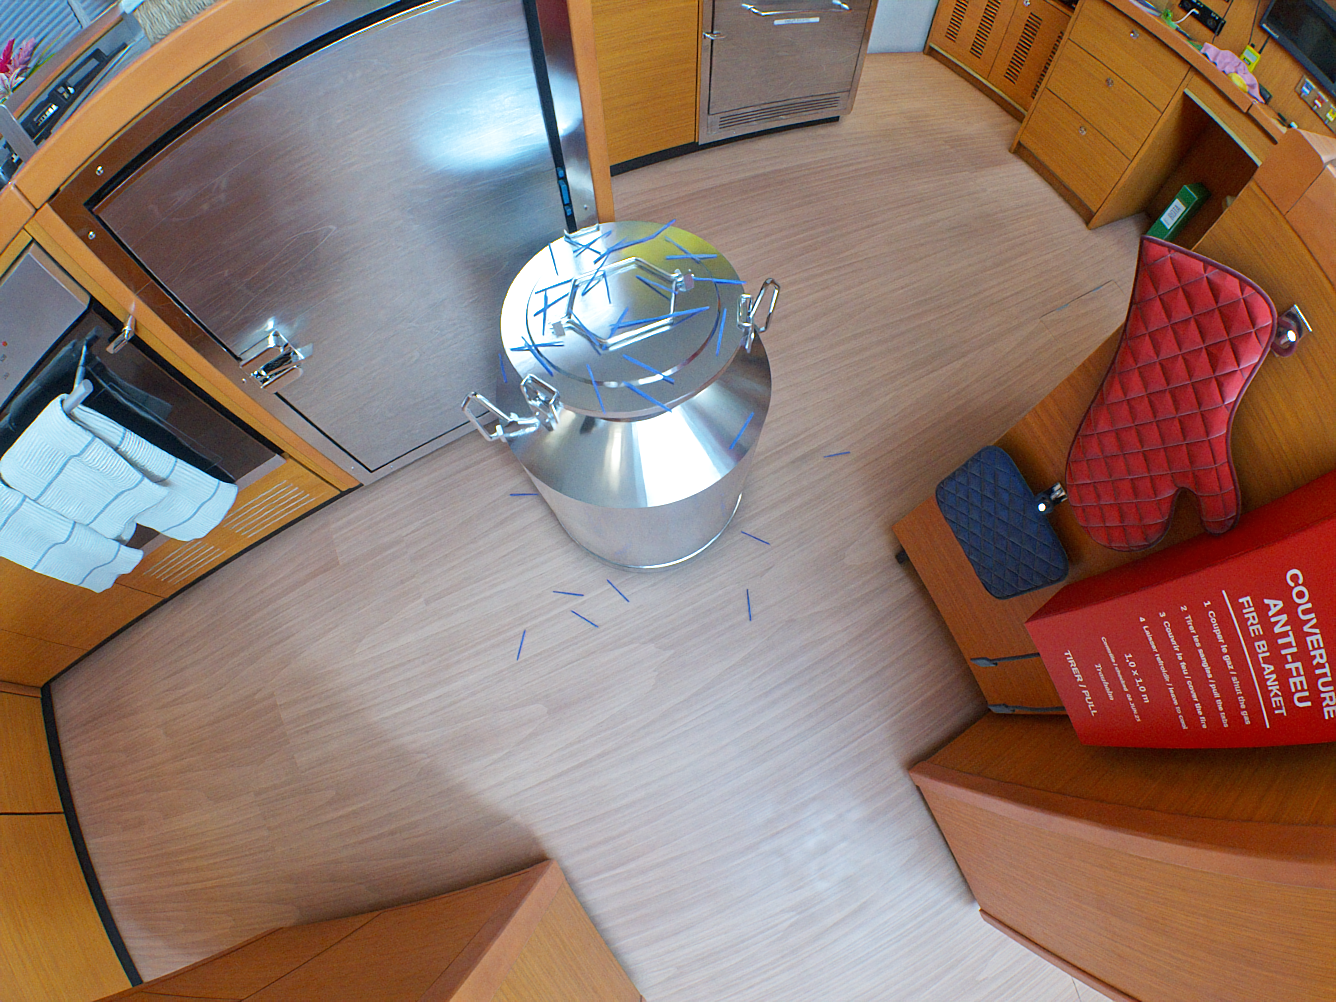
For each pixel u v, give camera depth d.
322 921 0.702
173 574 0.837
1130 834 0.286
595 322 0.543
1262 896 0.130
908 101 1.591
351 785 0.826
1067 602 0.467
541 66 0.490
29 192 0.199
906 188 1.378
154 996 0.234
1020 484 0.528
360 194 0.494
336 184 0.465
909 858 0.778
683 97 1.187
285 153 0.394
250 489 0.801
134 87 0.221
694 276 0.564
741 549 1.001
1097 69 0.973
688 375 0.522
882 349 1.159
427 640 0.938
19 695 0.650
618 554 0.866
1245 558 0.224
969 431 1.086
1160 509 0.338
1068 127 1.214
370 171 0.477
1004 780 0.560
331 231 0.512
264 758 0.830
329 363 0.685
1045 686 0.625
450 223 0.604
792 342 1.164
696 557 0.978
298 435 0.770
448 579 0.981
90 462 0.417
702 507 0.704
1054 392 0.453
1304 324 0.170
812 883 0.771
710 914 0.755
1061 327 1.202
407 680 0.909
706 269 0.569
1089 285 1.270
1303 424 0.195
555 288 0.561
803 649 0.933
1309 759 0.163
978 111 1.609
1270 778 0.191
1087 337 1.194
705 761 0.864
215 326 0.507
